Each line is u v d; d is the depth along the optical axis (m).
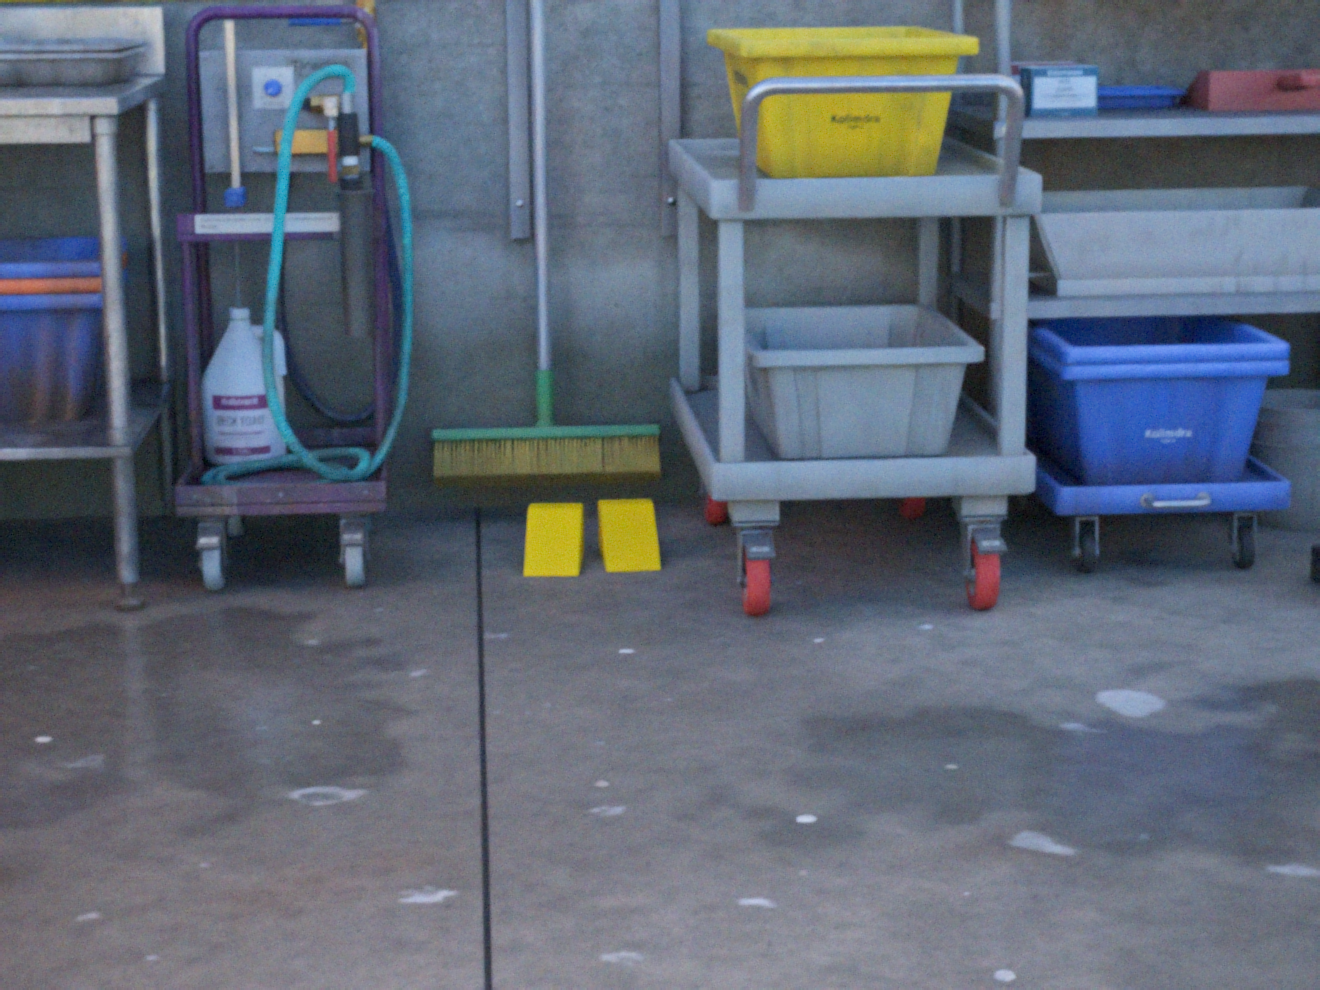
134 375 5.163
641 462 5.112
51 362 4.603
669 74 5.089
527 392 5.231
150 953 2.959
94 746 3.725
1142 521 5.092
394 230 5.142
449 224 5.148
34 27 4.936
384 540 4.990
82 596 4.583
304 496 4.571
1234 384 4.621
